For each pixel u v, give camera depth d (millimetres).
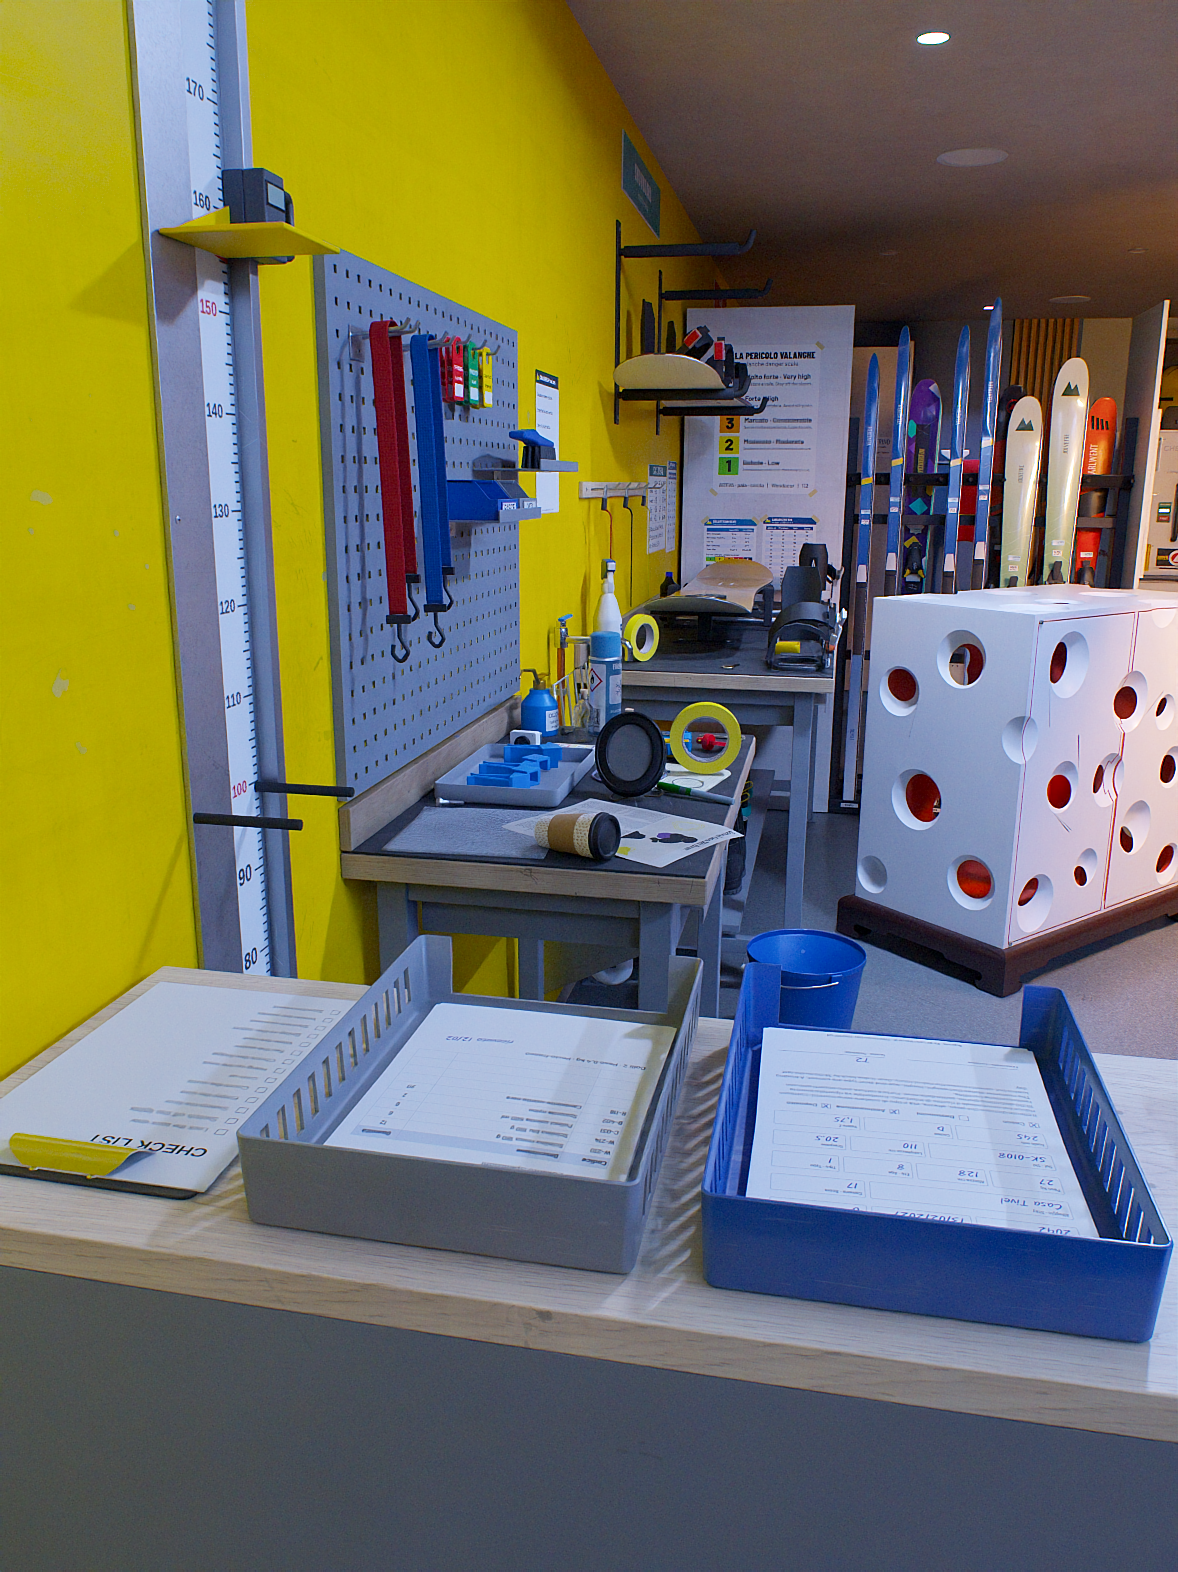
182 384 1145
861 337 7618
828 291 6408
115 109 1027
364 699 1623
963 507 7307
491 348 2111
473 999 1054
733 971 3336
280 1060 950
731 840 3334
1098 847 3371
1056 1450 628
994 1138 815
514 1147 815
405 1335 697
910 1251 655
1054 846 3232
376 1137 827
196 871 1224
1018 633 3012
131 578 1094
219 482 1223
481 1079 908
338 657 1538
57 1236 734
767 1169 778
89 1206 763
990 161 3778
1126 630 3232
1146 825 3523
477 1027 995
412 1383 705
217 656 1240
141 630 1114
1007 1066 917
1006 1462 636
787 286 6258
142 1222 747
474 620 2101
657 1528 694
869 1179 765
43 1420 774
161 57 1076
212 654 1230
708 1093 912
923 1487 650
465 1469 712
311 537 1465
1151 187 4091
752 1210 668
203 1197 774
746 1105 886
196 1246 724
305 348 1419
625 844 1635
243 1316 719
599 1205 688
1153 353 4368
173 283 1119
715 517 4751
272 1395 729
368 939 1726
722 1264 682
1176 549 6011
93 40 991
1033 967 3226
